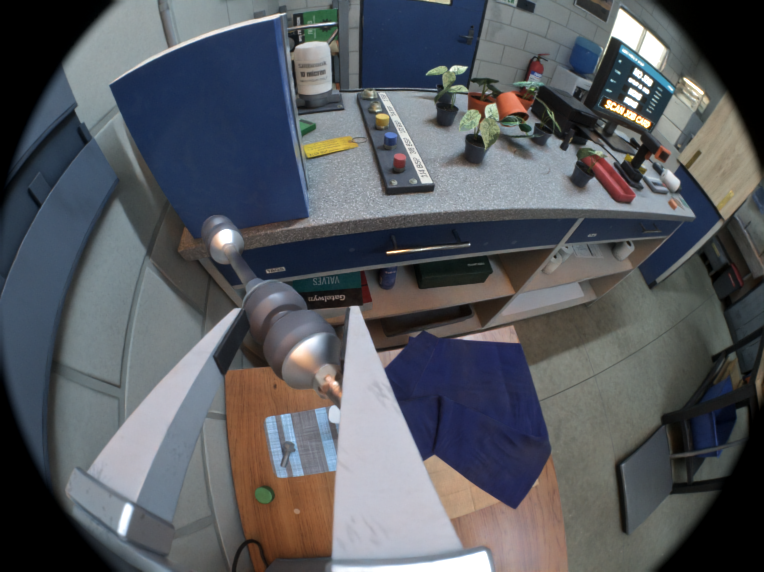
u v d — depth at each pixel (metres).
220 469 0.373
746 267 1.202
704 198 0.888
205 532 0.241
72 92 0.089
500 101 0.531
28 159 0.063
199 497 0.276
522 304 1.304
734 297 1.446
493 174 0.503
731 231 1.296
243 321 0.111
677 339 1.340
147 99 0.172
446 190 0.463
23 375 0.062
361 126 0.570
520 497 0.384
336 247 0.513
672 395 1.111
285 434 0.439
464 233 0.550
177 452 0.055
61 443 0.086
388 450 0.057
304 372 0.099
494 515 0.370
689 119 1.358
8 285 0.057
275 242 0.420
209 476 0.330
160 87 0.168
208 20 0.354
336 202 0.432
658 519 0.646
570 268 1.002
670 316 1.448
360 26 1.345
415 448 0.057
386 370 0.516
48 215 0.104
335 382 0.097
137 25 0.147
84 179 0.150
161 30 0.210
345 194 0.443
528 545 0.324
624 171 0.601
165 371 0.310
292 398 0.477
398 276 0.932
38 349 0.087
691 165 0.913
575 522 0.800
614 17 0.980
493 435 0.446
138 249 0.281
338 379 0.099
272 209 0.380
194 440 0.065
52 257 0.114
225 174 0.302
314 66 0.499
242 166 0.301
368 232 0.494
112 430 0.167
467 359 0.534
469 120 0.441
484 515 0.371
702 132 0.728
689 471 0.650
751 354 0.948
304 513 0.365
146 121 0.193
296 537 0.336
